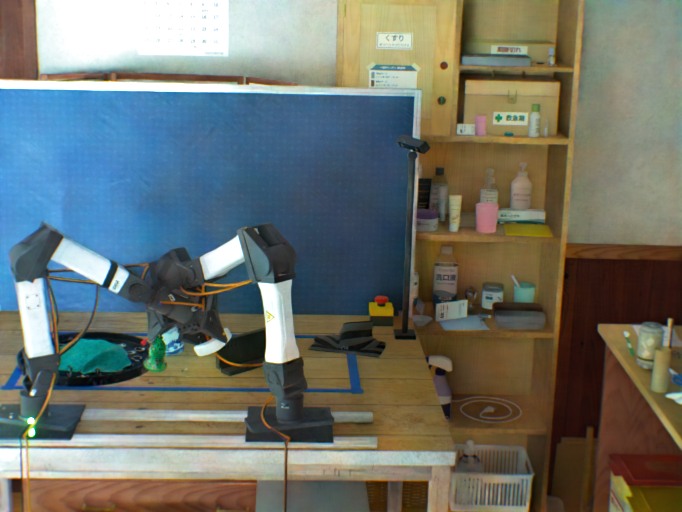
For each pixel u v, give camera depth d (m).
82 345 3.212
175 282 2.716
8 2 3.994
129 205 3.476
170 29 3.917
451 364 3.921
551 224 3.923
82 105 3.398
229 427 2.738
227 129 3.432
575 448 4.175
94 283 2.689
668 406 3.012
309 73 3.967
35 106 3.394
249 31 3.931
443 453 2.639
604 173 4.061
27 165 3.435
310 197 3.491
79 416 2.685
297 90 3.397
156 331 2.928
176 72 3.962
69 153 3.431
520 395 4.224
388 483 3.702
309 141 3.450
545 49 3.793
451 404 3.963
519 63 3.652
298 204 3.495
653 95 3.997
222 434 2.698
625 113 4.011
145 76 3.895
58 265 3.512
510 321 3.863
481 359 4.196
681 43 3.955
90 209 3.474
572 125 3.678
